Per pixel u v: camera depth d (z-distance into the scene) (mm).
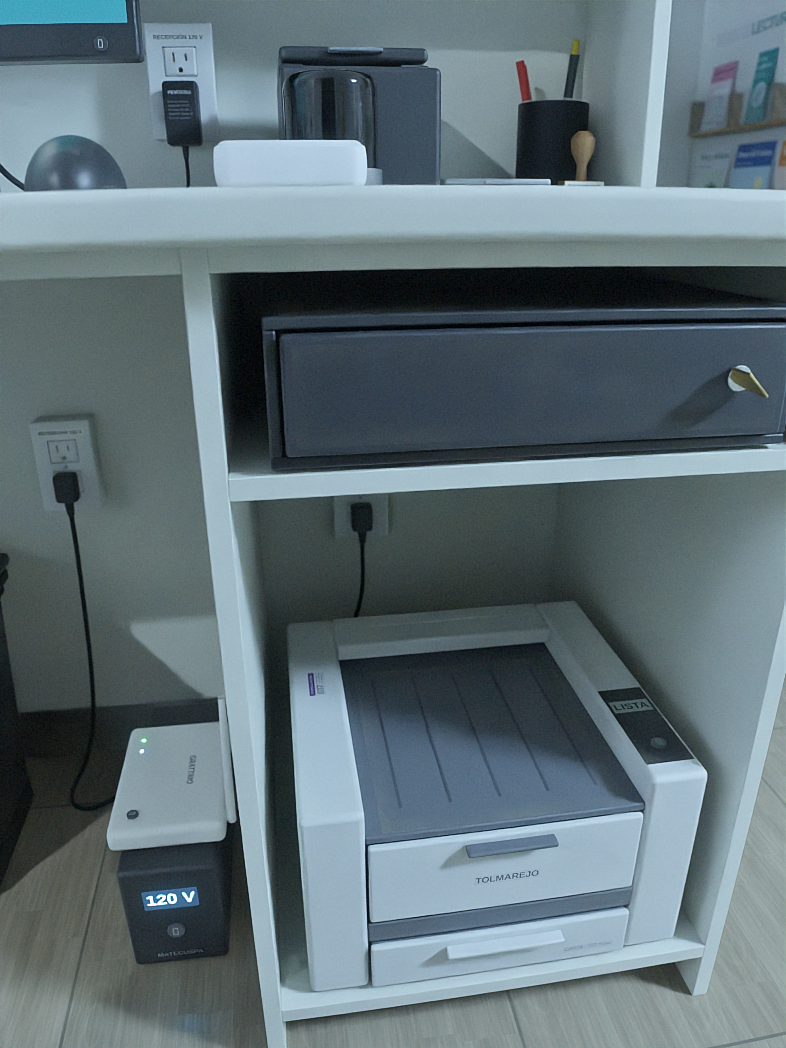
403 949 684
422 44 856
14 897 890
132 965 809
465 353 475
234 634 533
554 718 787
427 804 675
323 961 681
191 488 1004
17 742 976
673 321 653
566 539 1064
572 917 708
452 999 773
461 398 485
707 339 495
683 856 699
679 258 480
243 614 566
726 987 777
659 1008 758
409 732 769
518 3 854
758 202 441
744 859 937
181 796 814
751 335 498
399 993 701
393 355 469
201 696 1132
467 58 868
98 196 391
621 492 879
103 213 393
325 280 688
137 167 861
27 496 975
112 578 1043
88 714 1116
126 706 1120
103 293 899
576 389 494
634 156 783
